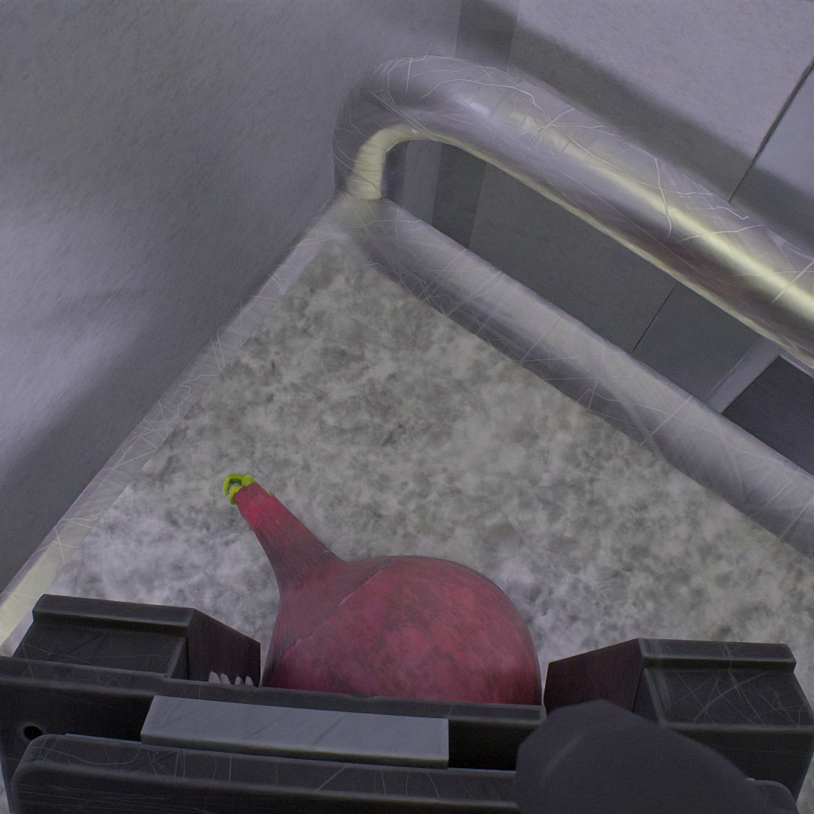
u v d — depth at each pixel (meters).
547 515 0.304
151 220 0.356
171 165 0.345
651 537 0.303
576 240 0.652
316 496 0.303
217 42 0.321
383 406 0.313
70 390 0.378
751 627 0.295
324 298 0.325
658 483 0.309
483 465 0.308
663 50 0.466
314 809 0.120
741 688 0.148
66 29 0.252
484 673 0.221
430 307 0.325
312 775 0.122
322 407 0.313
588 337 0.328
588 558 0.300
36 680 0.134
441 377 0.317
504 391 0.317
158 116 0.318
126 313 0.382
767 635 0.294
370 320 0.323
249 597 0.292
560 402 0.316
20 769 0.119
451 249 0.336
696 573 0.300
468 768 0.137
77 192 0.303
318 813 0.120
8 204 0.276
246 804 0.120
